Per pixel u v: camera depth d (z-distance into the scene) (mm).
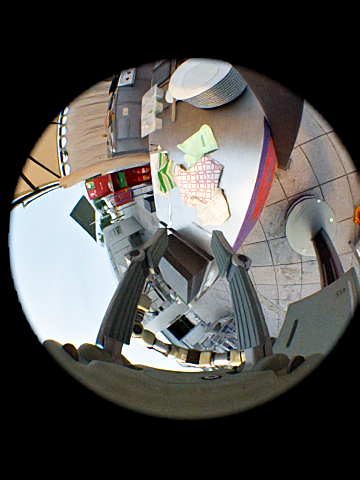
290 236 626
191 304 1214
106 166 998
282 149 227
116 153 1147
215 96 93
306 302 149
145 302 328
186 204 523
